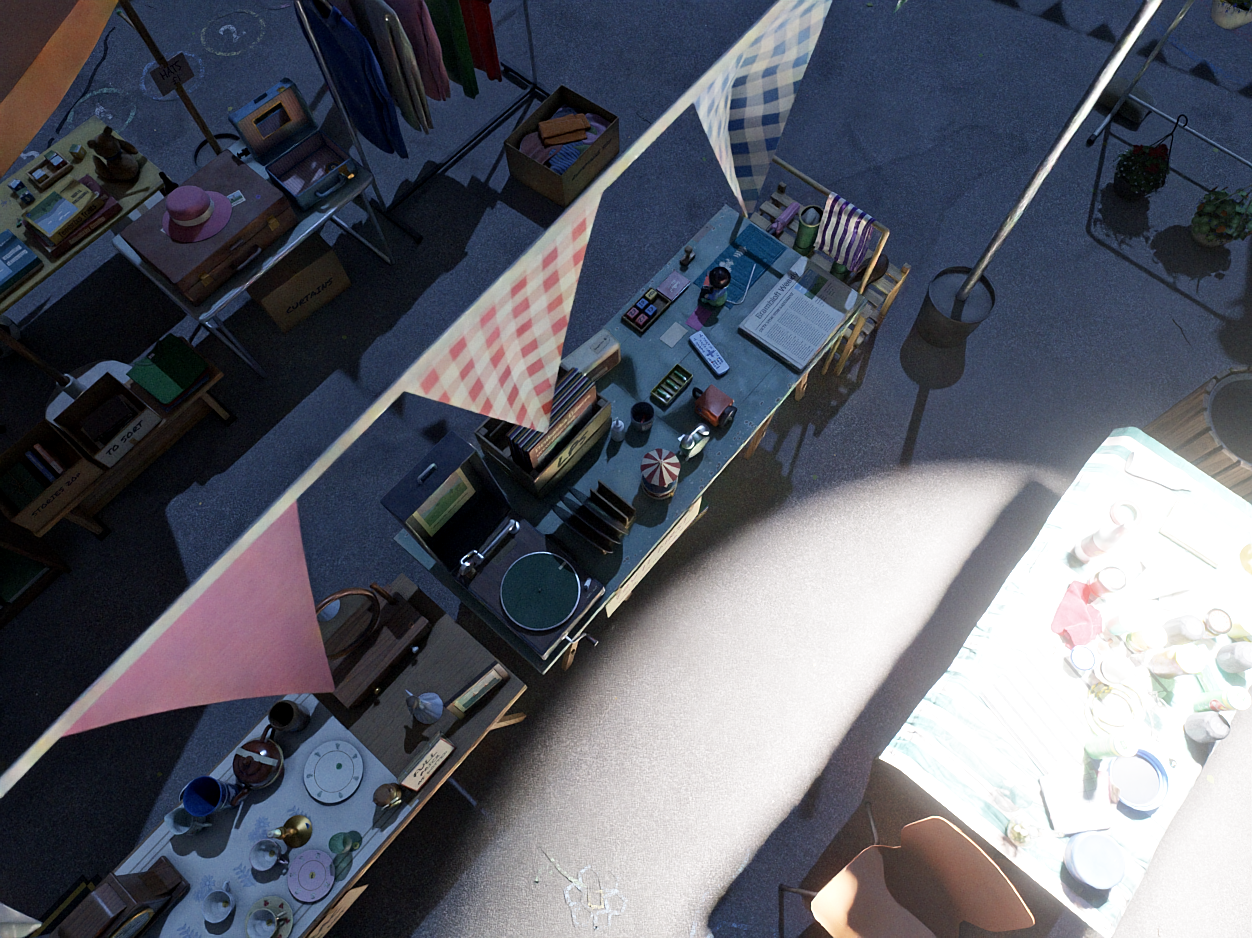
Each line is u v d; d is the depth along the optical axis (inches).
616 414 116.54
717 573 138.94
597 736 129.56
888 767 127.84
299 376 152.32
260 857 96.12
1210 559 108.41
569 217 22.35
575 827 124.82
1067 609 106.55
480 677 98.58
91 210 136.03
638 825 124.91
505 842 124.06
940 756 100.76
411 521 99.18
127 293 158.88
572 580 103.50
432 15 139.40
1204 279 159.90
